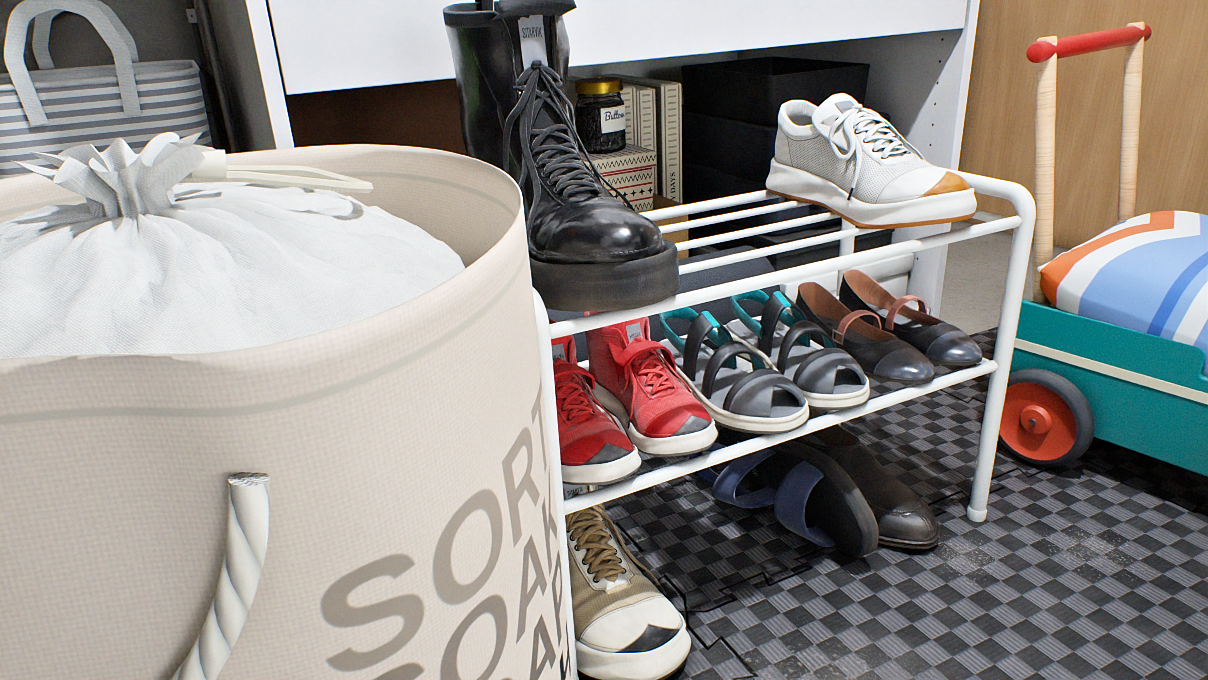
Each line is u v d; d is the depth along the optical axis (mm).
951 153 1302
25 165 385
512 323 375
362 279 386
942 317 1592
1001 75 1976
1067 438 1022
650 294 618
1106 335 974
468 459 345
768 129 1296
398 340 295
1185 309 904
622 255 600
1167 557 895
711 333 879
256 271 365
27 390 270
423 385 311
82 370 268
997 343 884
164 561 297
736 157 1379
